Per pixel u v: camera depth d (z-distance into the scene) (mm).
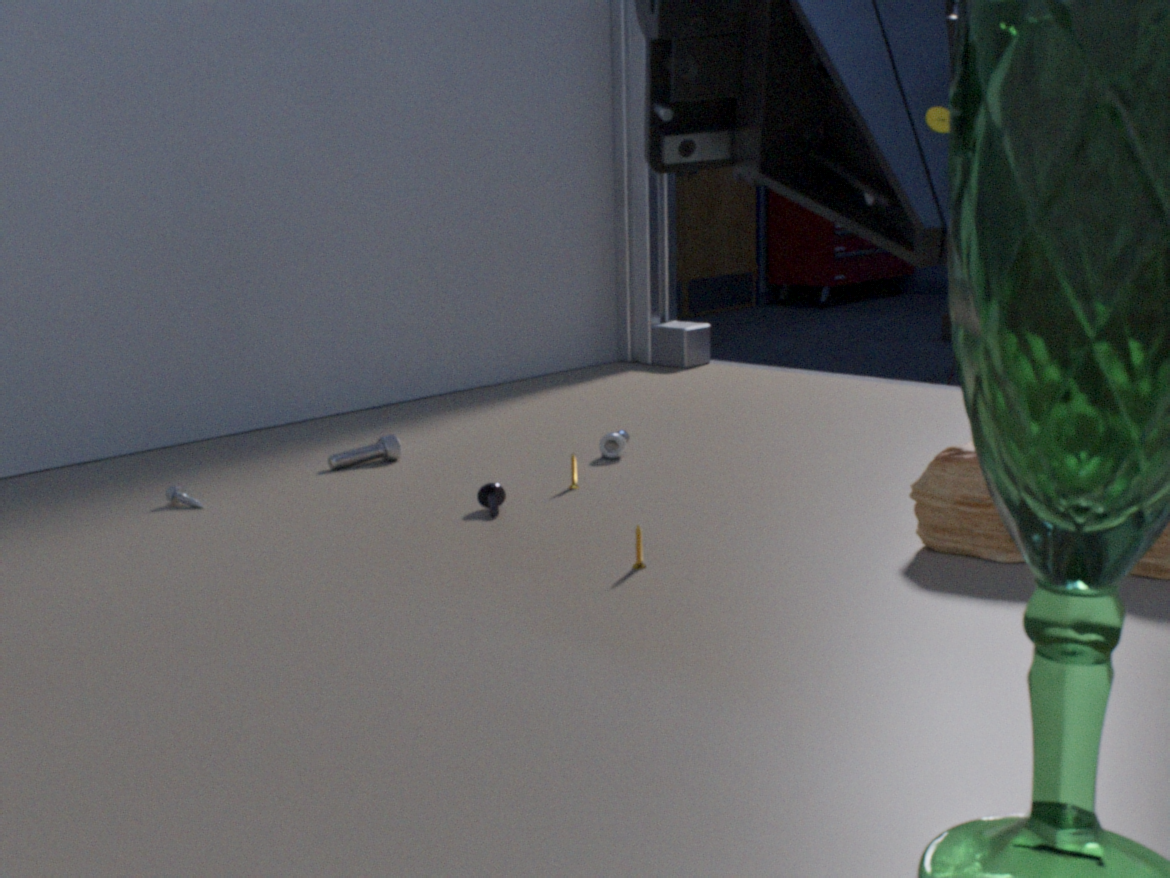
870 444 758
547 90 1010
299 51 840
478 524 609
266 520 627
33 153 722
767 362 5997
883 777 347
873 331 6991
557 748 370
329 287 882
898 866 303
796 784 345
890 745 366
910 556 541
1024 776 346
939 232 314
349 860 313
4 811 343
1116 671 415
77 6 730
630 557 550
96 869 313
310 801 343
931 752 361
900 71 329
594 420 855
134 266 775
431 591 513
